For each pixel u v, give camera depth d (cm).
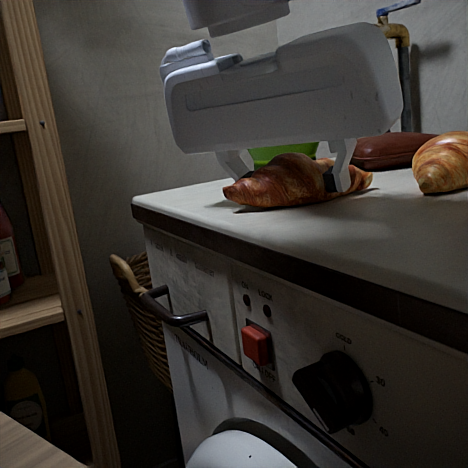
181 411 64.2
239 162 46.2
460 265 24.2
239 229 37.5
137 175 122.0
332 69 35.1
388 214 35.8
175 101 44.0
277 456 39.6
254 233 35.7
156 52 120.2
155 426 133.3
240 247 37.3
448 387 23.4
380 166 55.6
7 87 101.5
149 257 60.5
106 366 124.7
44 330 116.4
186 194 56.3
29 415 101.2
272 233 34.6
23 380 100.3
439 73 94.1
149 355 102.4
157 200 54.7
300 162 41.8
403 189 44.1
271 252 33.5
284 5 36.7
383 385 27.4
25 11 77.2
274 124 39.5
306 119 37.8
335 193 42.8
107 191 119.1
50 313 85.5
